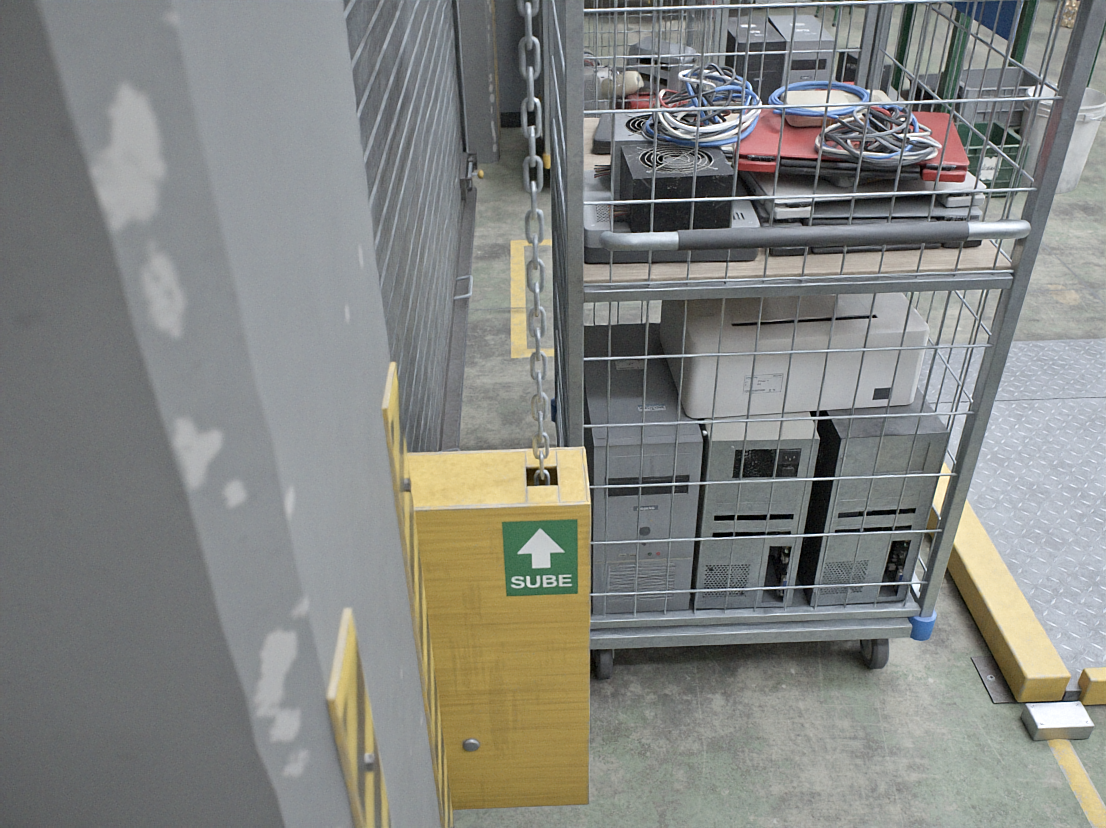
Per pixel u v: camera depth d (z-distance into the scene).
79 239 0.335
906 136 1.365
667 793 1.817
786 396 1.611
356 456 0.625
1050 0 6.772
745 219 1.510
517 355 3.092
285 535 0.449
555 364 2.459
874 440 1.720
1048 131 1.375
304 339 0.492
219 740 0.489
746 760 1.871
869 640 2.017
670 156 1.493
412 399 2.112
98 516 0.404
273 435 0.427
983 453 2.560
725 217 1.471
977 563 2.168
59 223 0.331
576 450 1.104
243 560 0.436
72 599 0.431
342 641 0.549
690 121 1.623
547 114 3.902
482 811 1.794
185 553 0.418
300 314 0.485
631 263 1.529
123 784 0.507
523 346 3.136
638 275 1.495
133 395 0.371
